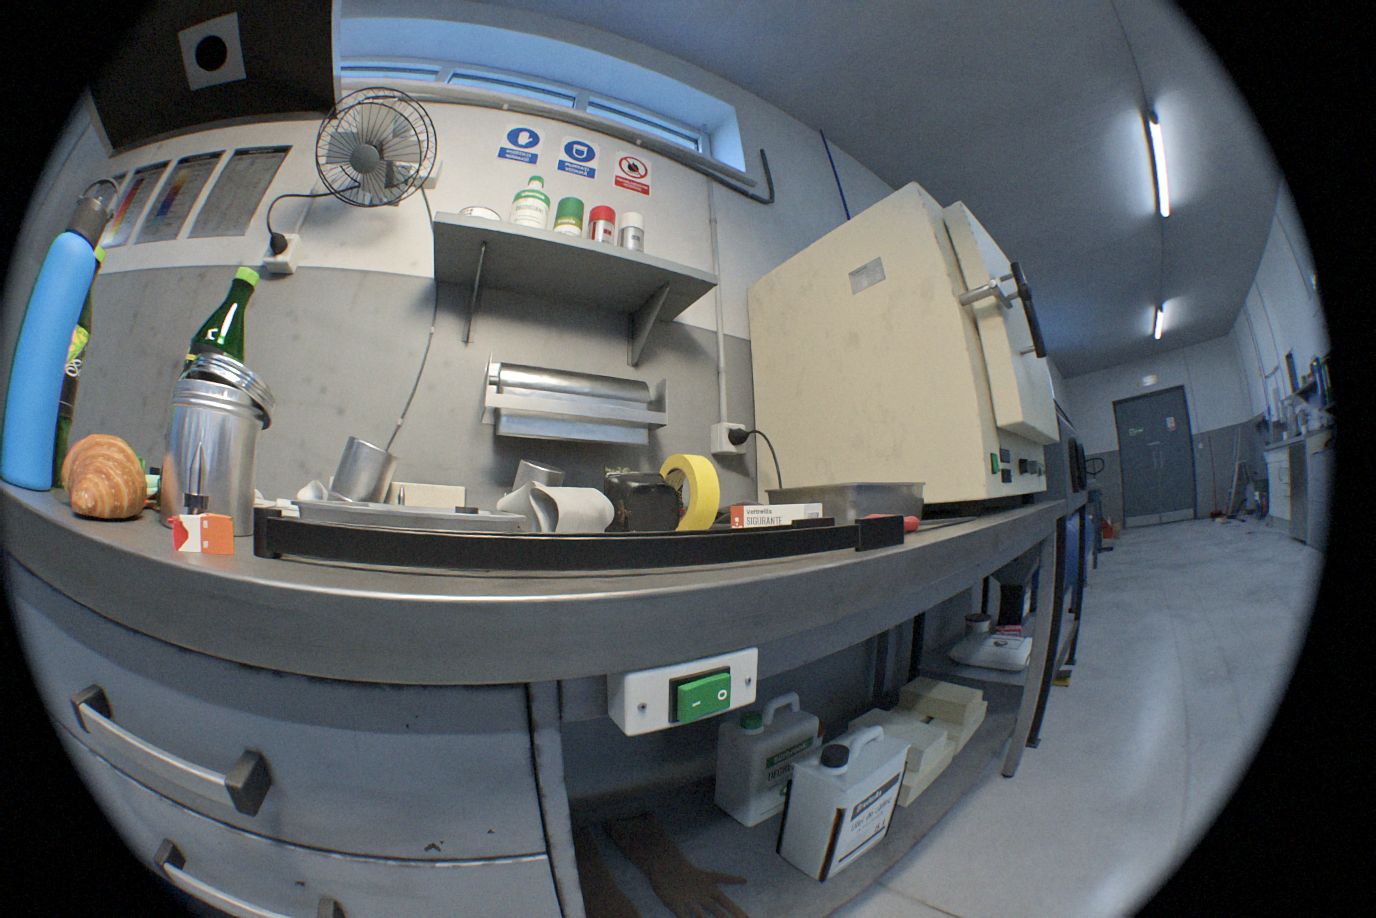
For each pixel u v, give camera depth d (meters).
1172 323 2.258
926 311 0.625
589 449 0.881
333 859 0.087
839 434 0.804
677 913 0.332
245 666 0.105
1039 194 1.622
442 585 0.158
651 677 0.174
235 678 0.099
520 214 0.749
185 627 0.075
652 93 1.334
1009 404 0.530
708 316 1.094
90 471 0.063
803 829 0.444
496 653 0.144
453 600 0.141
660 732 0.837
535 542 0.198
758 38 1.166
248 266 0.547
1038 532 0.620
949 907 0.263
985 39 0.799
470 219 0.608
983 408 0.551
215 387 0.158
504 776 0.155
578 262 0.750
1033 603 1.926
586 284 0.835
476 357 0.794
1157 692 0.484
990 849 0.376
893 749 0.489
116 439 0.099
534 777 0.163
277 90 0.505
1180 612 0.827
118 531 0.071
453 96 0.824
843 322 0.807
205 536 0.109
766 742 0.614
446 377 0.759
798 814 0.465
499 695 0.165
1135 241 1.520
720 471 1.030
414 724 0.142
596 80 1.250
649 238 1.048
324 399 0.631
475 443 0.770
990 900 0.221
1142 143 0.728
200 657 0.090
